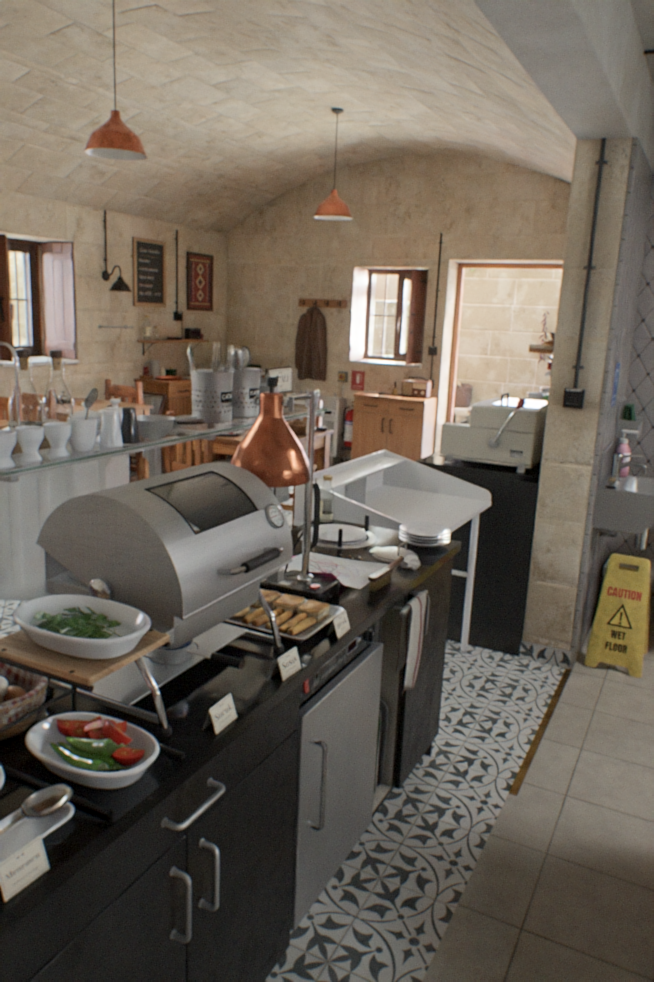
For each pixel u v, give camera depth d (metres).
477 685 3.334
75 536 1.380
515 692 3.287
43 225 6.045
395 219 7.369
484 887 2.148
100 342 6.779
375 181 7.393
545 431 3.395
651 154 3.656
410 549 2.490
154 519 1.313
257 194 7.650
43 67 4.504
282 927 1.754
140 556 1.317
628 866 2.257
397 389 7.674
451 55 3.397
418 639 2.173
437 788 2.591
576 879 2.195
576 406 3.279
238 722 1.401
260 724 1.520
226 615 1.518
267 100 5.466
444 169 7.075
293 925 1.818
